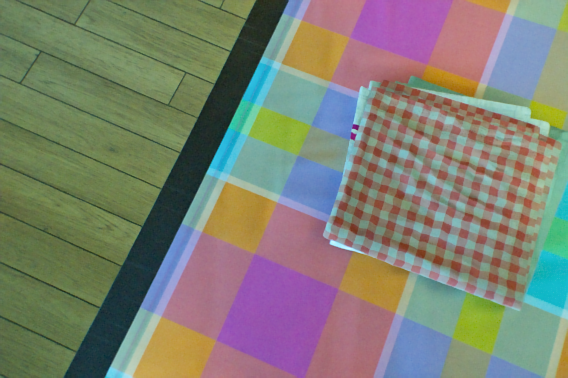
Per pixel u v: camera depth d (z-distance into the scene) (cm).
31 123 147.5
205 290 43.2
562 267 43.3
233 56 49.4
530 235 43.1
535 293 42.8
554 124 46.7
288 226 44.5
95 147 145.4
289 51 49.1
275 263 43.7
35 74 151.6
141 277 43.8
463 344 41.8
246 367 41.5
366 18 49.9
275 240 44.2
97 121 147.5
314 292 43.0
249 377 41.3
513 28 49.3
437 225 43.1
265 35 49.9
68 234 138.8
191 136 47.2
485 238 42.7
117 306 43.2
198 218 44.8
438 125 45.5
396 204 43.6
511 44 48.9
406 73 48.3
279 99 47.8
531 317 42.3
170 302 43.0
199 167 46.4
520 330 42.0
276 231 44.4
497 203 43.5
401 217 43.3
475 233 42.9
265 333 42.2
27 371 129.8
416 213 43.4
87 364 42.1
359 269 43.5
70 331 132.1
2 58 153.0
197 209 45.1
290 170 45.9
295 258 43.8
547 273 43.2
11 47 154.0
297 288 43.1
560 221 44.4
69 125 147.2
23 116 148.1
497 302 41.1
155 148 145.1
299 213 44.8
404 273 43.3
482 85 47.9
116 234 138.6
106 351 42.3
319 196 45.2
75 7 157.4
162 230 44.9
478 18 49.7
